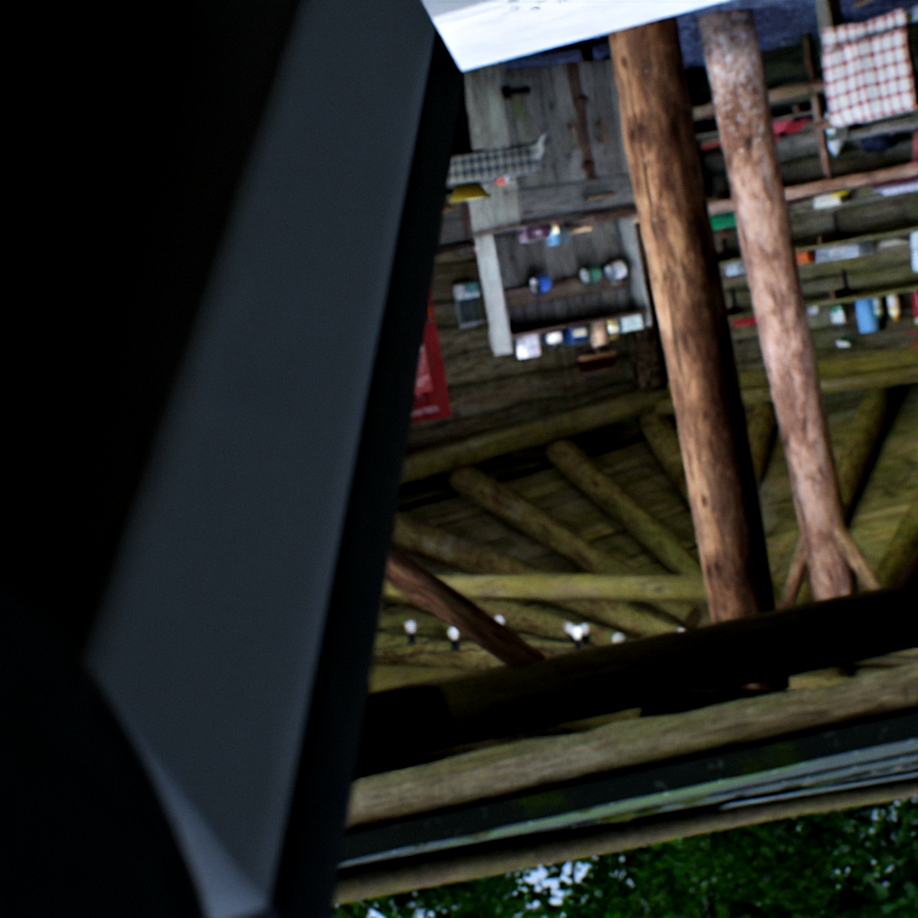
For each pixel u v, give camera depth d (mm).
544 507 13161
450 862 5685
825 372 13369
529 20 2411
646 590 6806
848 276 13297
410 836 5107
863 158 13139
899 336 13169
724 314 6440
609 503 12958
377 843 5107
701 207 6408
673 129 6366
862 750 5139
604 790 5111
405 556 5445
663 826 6468
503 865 5865
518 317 11031
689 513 13172
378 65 55
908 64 7428
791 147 13391
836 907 25920
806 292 13468
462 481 13099
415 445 13156
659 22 6353
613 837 6264
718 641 5450
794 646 5452
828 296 13393
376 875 5454
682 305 6398
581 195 10786
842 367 13302
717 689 5379
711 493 6439
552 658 5471
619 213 10951
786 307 10873
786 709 5131
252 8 52
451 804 5131
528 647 5465
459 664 11243
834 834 21730
